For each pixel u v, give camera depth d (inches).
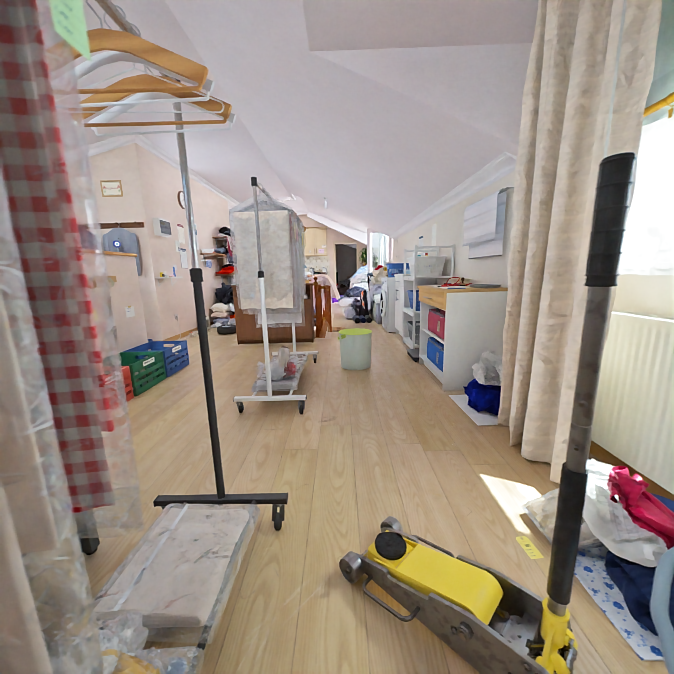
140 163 163.28
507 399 72.84
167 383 114.05
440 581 33.28
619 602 35.55
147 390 107.52
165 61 25.81
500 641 27.07
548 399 57.81
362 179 157.95
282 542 45.00
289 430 77.18
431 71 78.34
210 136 160.26
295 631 33.76
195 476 60.44
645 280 52.27
